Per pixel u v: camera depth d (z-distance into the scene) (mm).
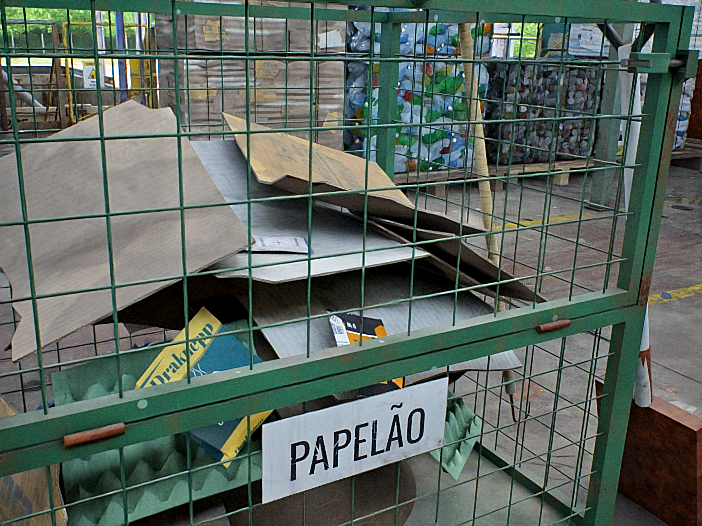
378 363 932
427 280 1408
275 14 1542
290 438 890
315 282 1287
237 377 830
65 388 1081
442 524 1355
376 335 1180
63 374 1081
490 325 1018
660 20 1026
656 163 1108
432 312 1323
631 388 1237
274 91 4132
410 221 1207
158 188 1158
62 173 1196
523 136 5221
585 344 2516
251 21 3942
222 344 1051
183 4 1439
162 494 1008
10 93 642
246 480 1000
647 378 1457
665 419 1458
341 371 905
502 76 5045
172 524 1095
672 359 2417
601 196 4502
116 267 1019
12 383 2117
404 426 984
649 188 1116
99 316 909
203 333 1053
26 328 948
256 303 1181
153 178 1171
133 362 1106
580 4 941
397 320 1268
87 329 2514
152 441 1034
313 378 885
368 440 957
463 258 1230
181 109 3973
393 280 1366
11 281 1083
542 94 5223
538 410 2055
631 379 1230
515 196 4888
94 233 1117
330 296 1264
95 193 1166
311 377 883
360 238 1188
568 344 2512
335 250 1116
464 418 1426
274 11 1539
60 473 1237
